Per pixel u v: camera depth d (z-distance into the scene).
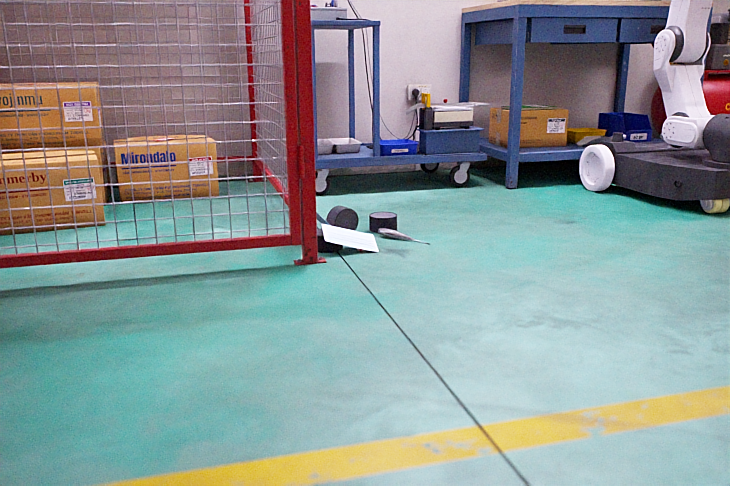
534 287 1.730
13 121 2.537
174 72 3.045
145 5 2.888
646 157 2.733
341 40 3.202
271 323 1.511
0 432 1.080
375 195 2.872
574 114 3.633
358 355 1.347
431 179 3.228
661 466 0.978
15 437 1.066
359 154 3.012
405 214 2.528
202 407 1.152
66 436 1.068
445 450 1.022
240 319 1.535
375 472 0.970
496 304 1.615
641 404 1.151
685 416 1.112
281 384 1.231
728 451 1.014
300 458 1.005
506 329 1.468
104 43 2.938
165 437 1.063
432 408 1.143
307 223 1.901
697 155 2.775
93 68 2.953
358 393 1.196
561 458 1.000
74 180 2.316
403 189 2.995
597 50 3.568
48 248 2.116
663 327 1.472
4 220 2.259
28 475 0.969
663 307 1.587
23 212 2.276
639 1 2.889
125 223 2.425
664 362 1.306
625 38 2.925
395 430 1.077
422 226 2.350
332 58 3.214
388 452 1.018
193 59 3.051
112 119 3.029
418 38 3.297
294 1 1.747
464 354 1.348
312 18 2.832
